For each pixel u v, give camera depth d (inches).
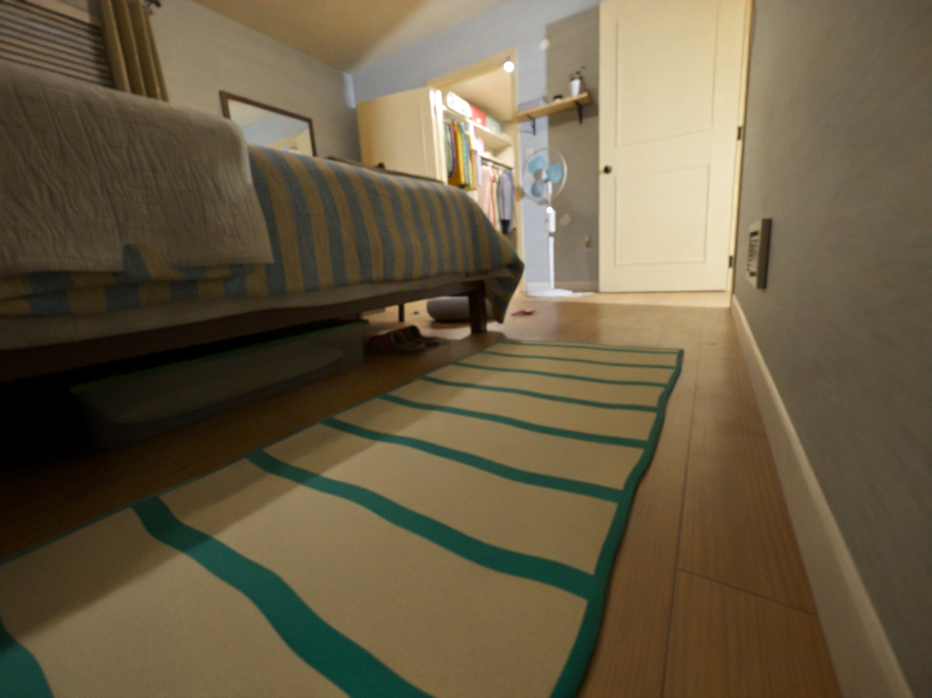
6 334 21.54
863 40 13.03
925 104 8.86
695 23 93.61
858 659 9.87
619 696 11.16
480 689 11.35
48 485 25.46
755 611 13.44
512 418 30.51
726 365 40.52
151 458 28.31
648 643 12.60
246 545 18.24
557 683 11.35
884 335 10.21
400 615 14.03
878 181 11.15
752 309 40.90
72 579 16.88
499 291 66.22
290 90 142.10
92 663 13.03
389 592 15.05
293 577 16.13
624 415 29.42
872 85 12.02
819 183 17.44
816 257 17.22
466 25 133.27
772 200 31.26
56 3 91.71
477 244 61.94
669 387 34.54
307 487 22.77
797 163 22.44
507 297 65.89
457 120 187.49
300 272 35.74
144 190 24.72
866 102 12.42
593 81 115.66
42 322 22.70
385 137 153.02
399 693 11.48
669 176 102.78
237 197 29.75
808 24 21.73
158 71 105.66
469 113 186.80
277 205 33.90
